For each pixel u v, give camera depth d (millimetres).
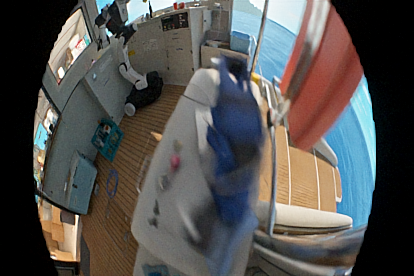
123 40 630
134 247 712
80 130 723
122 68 879
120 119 1318
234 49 1096
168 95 1444
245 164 103
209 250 89
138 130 1223
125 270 591
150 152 1092
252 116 108
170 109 1323
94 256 534
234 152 104
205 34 1252
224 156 105
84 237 588
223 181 123
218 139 272
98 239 655
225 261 161
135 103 1249
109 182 954
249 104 120
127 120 1319
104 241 667
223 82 130
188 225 66
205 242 93
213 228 99
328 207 1190
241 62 138
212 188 120
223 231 182
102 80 774
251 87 131
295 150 1871
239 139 107
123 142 1167
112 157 1054
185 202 93
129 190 929
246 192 130
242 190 126
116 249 666
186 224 66
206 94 487
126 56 850
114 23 408
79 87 526
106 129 1020
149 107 1375
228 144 111
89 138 932
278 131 1765
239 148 105
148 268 386
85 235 608
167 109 1327
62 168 400
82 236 577
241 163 103
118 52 713
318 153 1805
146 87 1320
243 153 104
